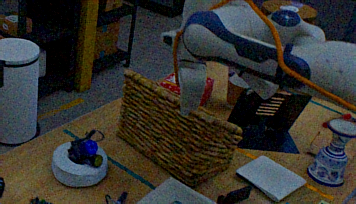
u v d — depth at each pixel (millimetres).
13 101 2926
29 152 1647
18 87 2884
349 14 5195
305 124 1835
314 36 1363
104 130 1767
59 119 3358
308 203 1472
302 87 881
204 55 992
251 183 1530
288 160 1647
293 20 1347
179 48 1148
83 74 3601
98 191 1492
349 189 1530
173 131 1504
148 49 4336
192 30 990
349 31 3253
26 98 2945
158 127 1556
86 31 3427
